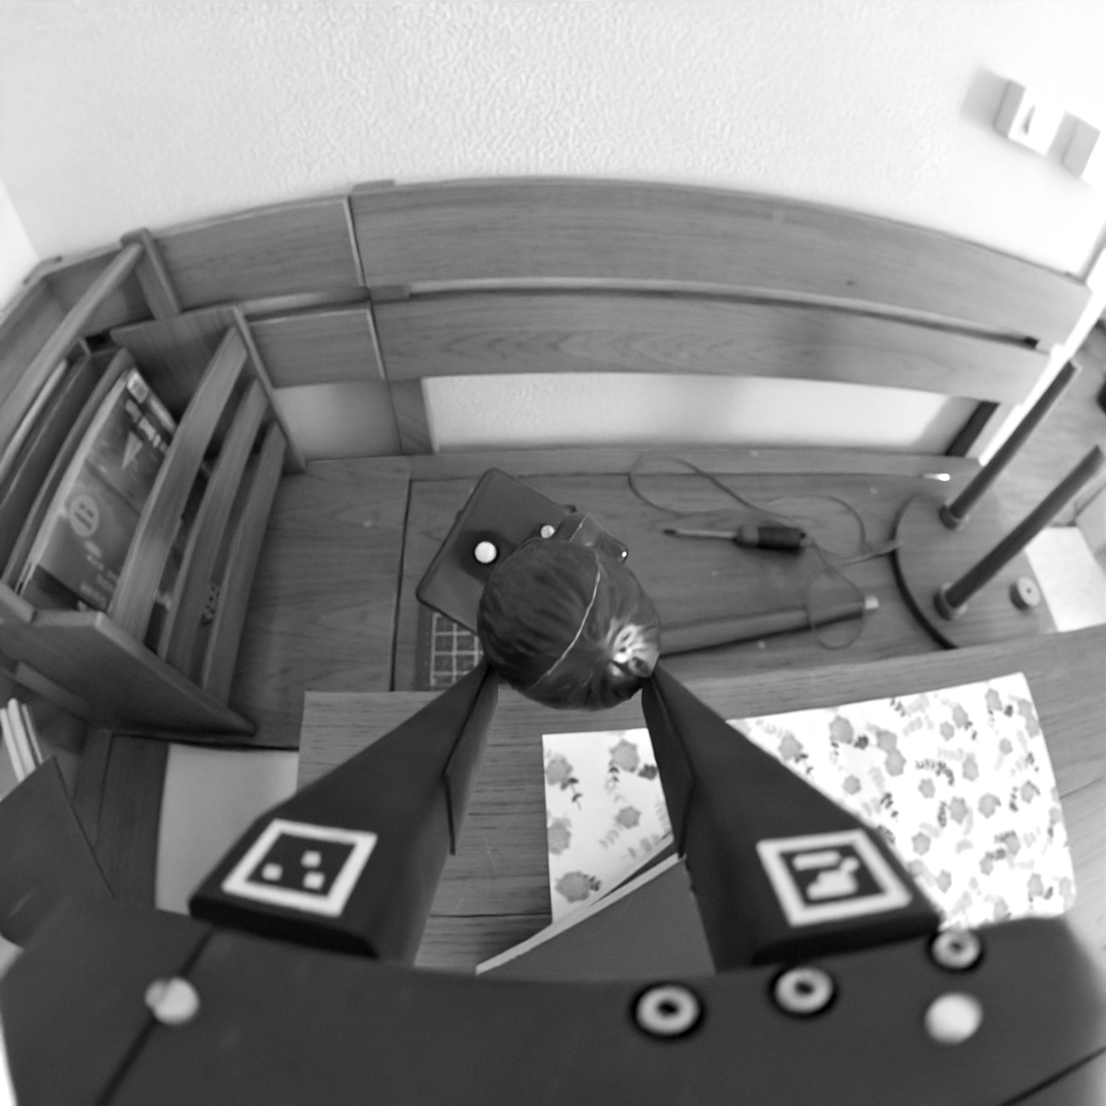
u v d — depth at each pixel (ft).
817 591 2.336
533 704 1.090
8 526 1.475
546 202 1.671
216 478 1.779
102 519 1.643
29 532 1.344
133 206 1.545
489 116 1.522
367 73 1.340
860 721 1.063
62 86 1.039
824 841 0.246
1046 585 4.145
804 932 0.187
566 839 0.949
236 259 1.686
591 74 1.408
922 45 1.164
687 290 2.161
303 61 1.261
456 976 0.167
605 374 2.544
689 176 1.729
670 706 0.449
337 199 1.573
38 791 0.820
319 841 0.248
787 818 0.272
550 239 1.784
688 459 2.719
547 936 0.781
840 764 1.020
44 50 0.890
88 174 1.370
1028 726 1.042
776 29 1.228
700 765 0.345
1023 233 1.736
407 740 0.377
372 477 2.607
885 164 1.604
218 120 1.364
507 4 1.192
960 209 1.709
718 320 2.108
